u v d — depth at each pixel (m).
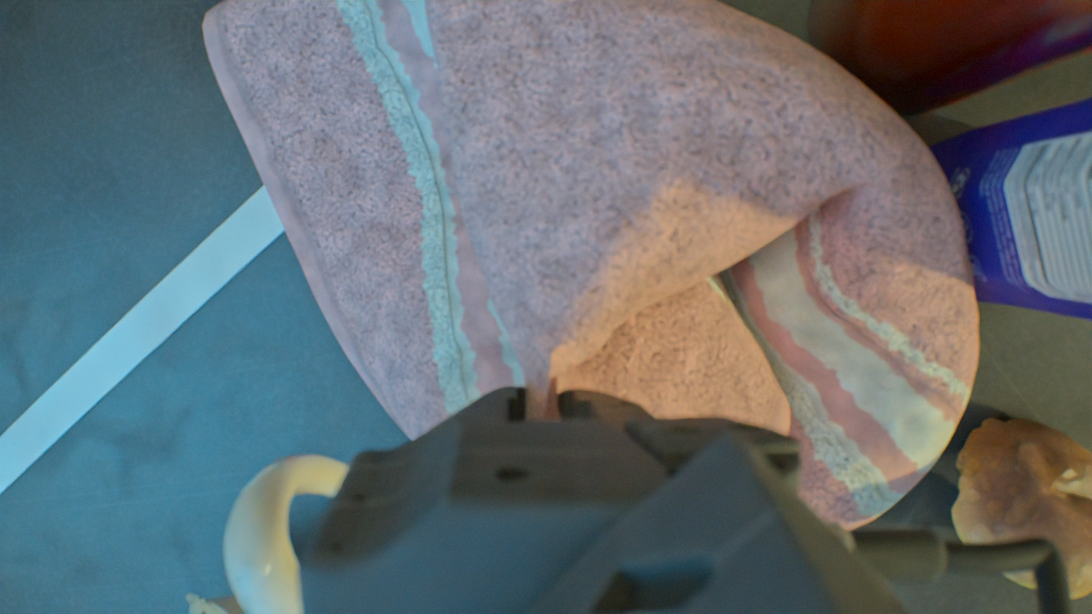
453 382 0.230
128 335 0.290
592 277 0.173
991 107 0.243
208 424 0.290
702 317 0.218
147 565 0.300
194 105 0.279
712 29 0.184
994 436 0.238
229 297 0.284
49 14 0.283
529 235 0.185
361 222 0.266
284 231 0.279
